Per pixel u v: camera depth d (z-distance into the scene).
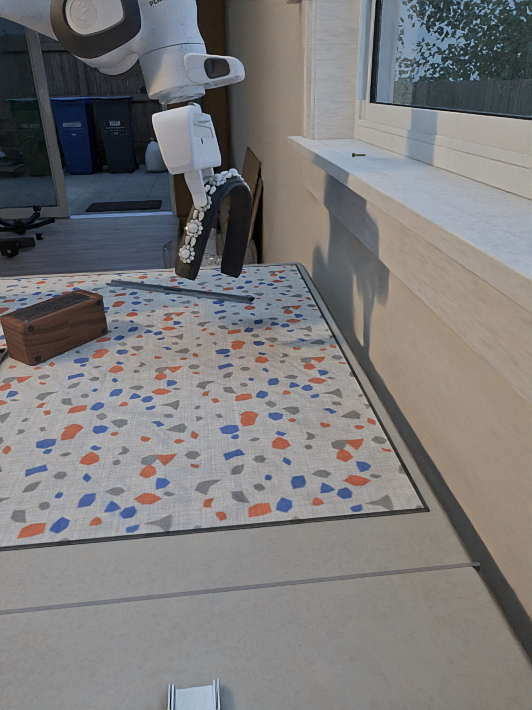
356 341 0.967
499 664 0.390
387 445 0.624
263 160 2.290
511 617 0.490
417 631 0.414
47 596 0.450
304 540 0.499
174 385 0.759
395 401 0.774
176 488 0.565
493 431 0.500
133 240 4.399
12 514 0.536
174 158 0.663
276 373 0.785
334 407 0.700
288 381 0.763
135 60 0.767
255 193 2.483
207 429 0.661
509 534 0.484
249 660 0.396
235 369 0.798
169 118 0.655
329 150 1.019
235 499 0.549
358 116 1.175
